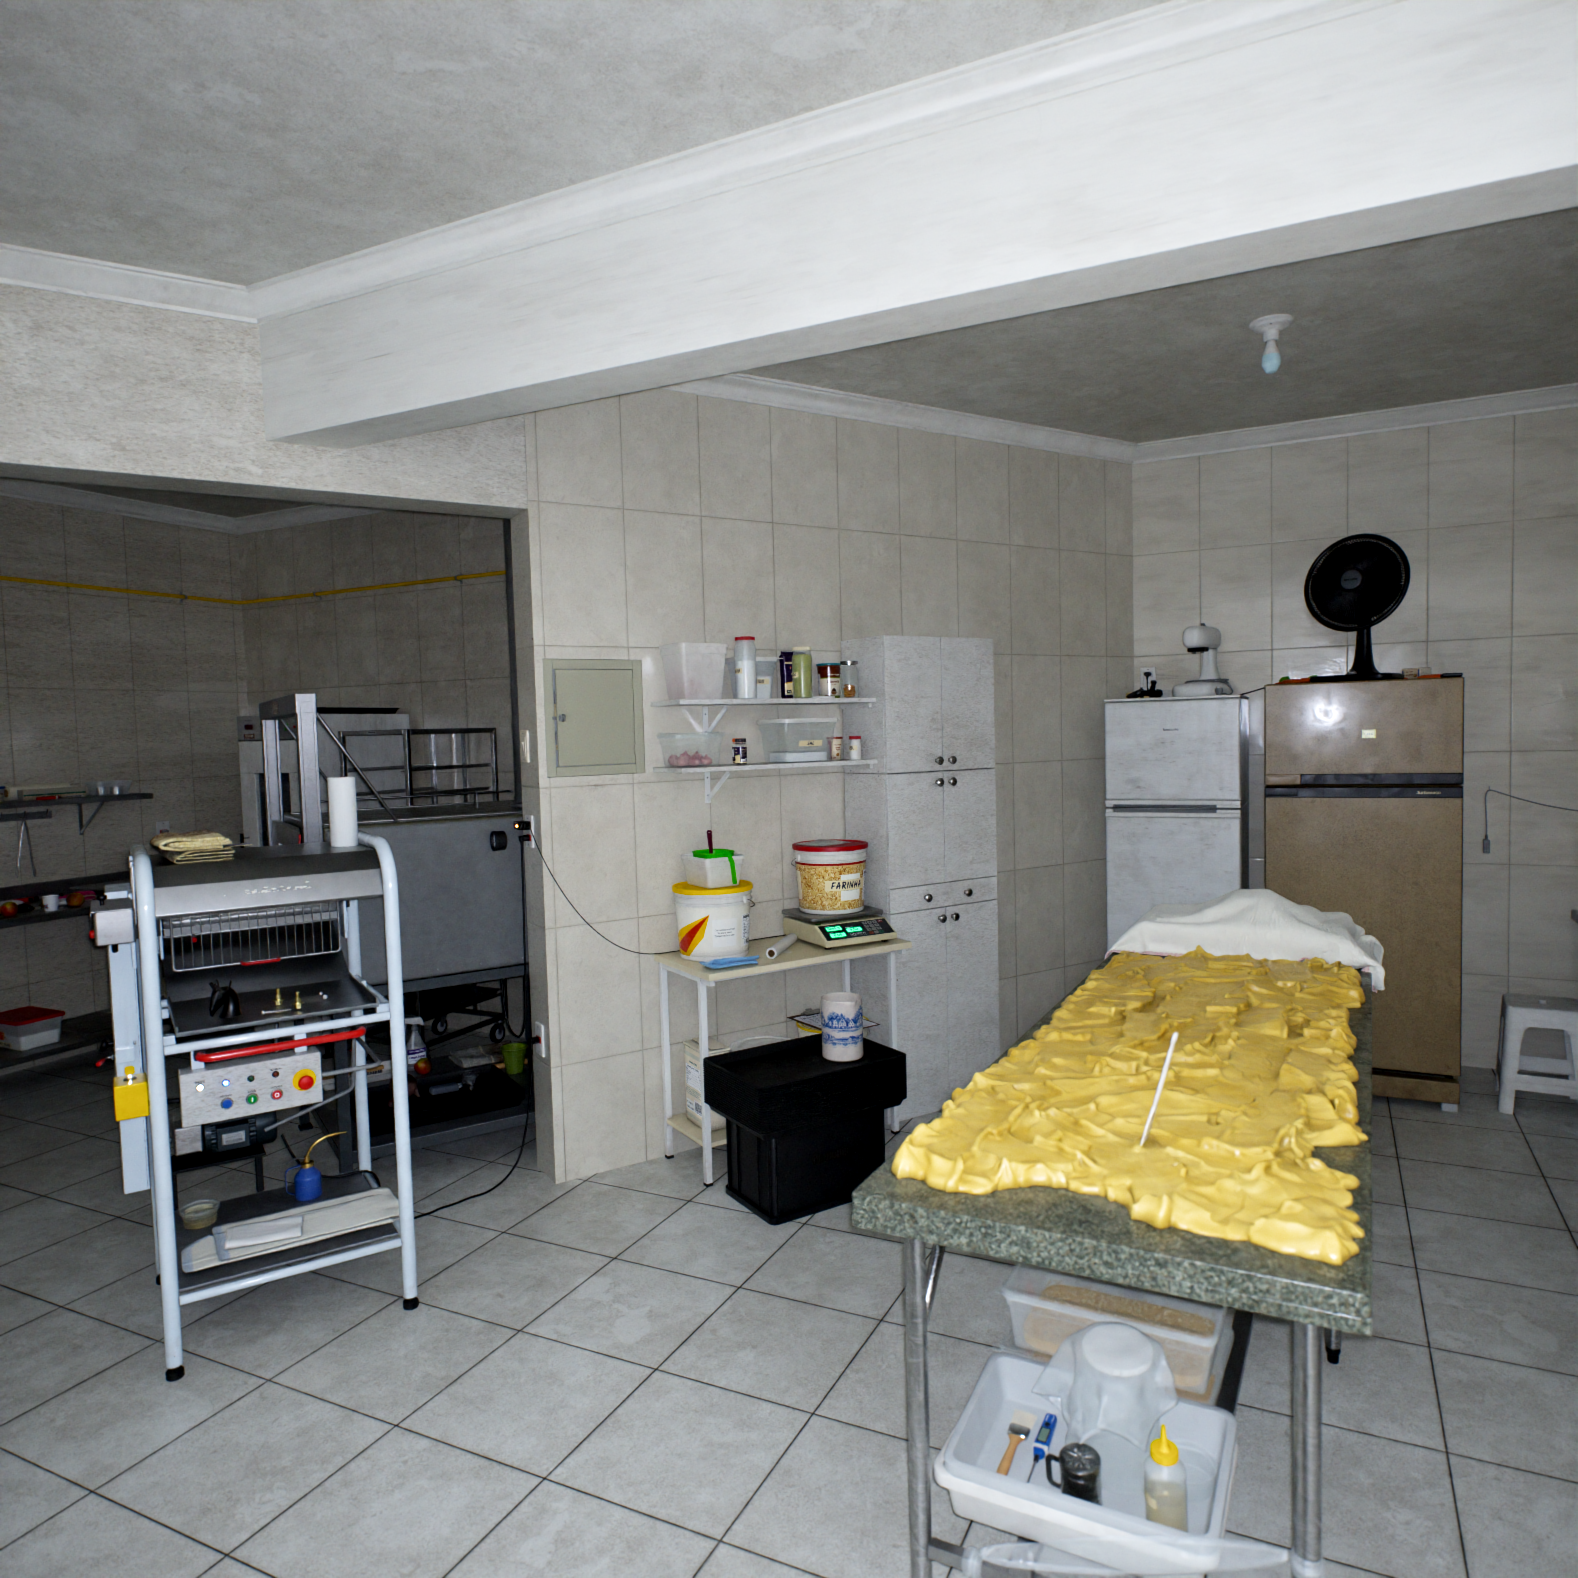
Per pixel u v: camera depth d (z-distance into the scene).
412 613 6.123
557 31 2.140
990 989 4.702
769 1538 2.210
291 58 2.201
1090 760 5.434
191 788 6.450
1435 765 4.387
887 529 4.705
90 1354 2.951
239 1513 2.324
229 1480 2.430
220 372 3.321
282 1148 4.417
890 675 4.352
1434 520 4.955
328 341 3.246
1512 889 4.913
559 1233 3.593
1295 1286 1.549
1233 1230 1.685
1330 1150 2.011
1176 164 2.179
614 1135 4.111
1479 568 4.890
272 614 6.631
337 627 6.392
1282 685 4.618
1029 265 2.320
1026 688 5.181
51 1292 3.295
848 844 4.376
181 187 2.696
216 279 3.234
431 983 3.950
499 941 4.072
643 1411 2.636
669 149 2.583
